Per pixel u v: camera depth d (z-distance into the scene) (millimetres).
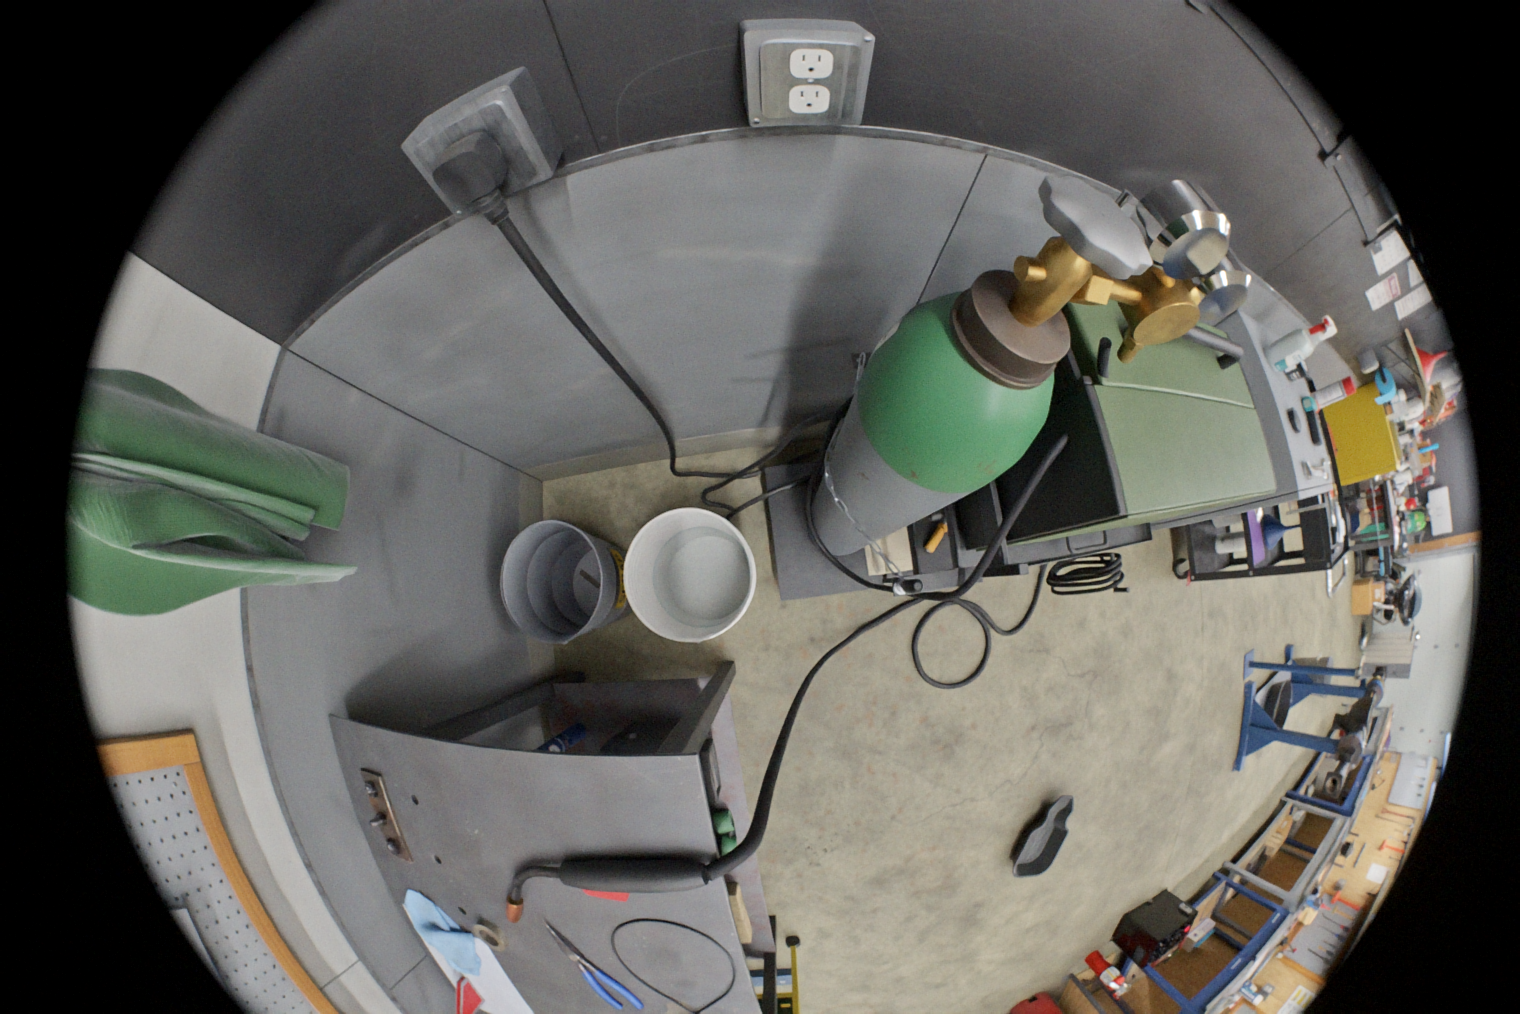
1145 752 1128
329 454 420
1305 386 383
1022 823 1117
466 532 849
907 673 1198
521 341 552
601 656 1210
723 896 320
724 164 317
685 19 132
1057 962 976
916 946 1050
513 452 986
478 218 290
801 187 361
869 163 323
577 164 271
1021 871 1043
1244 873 708
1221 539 1057
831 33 137
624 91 199
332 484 364
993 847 1108
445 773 334
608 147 262
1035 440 397
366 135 103
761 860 1123
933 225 421
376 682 487
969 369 243
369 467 527
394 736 337
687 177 328
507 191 238
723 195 363
